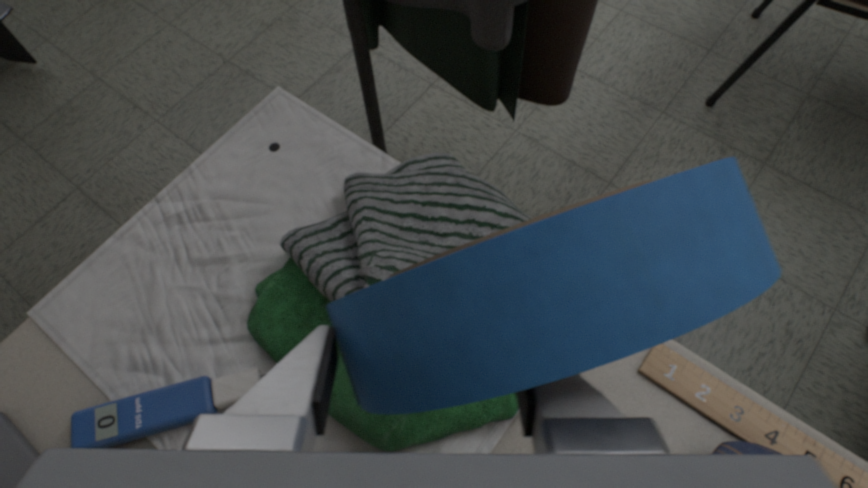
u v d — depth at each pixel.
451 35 0.978
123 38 1.915
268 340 0.427
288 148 0.538
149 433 0.411
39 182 1.657
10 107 1.800
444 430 0.399
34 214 1.606
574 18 0.909
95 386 0.444
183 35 1.904
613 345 0.108
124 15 1.967
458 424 0.400
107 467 0.096
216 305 0.468
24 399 0.442
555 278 0.110
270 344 0.426
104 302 0.475
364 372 0.139
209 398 0.418
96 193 1.628
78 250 1.544
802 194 1.502
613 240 0.110
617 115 1.652
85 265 0.492
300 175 0.523
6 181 1.666
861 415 1.246
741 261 0.119
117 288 0.480
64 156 1.696
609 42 1.783
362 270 0.373
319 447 0.413
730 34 1.772
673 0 1.853
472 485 0.093
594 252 0.110
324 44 1.847
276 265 0.482
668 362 0.424
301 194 0.513
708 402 0.409
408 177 0.486
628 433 0.114
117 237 0.503
